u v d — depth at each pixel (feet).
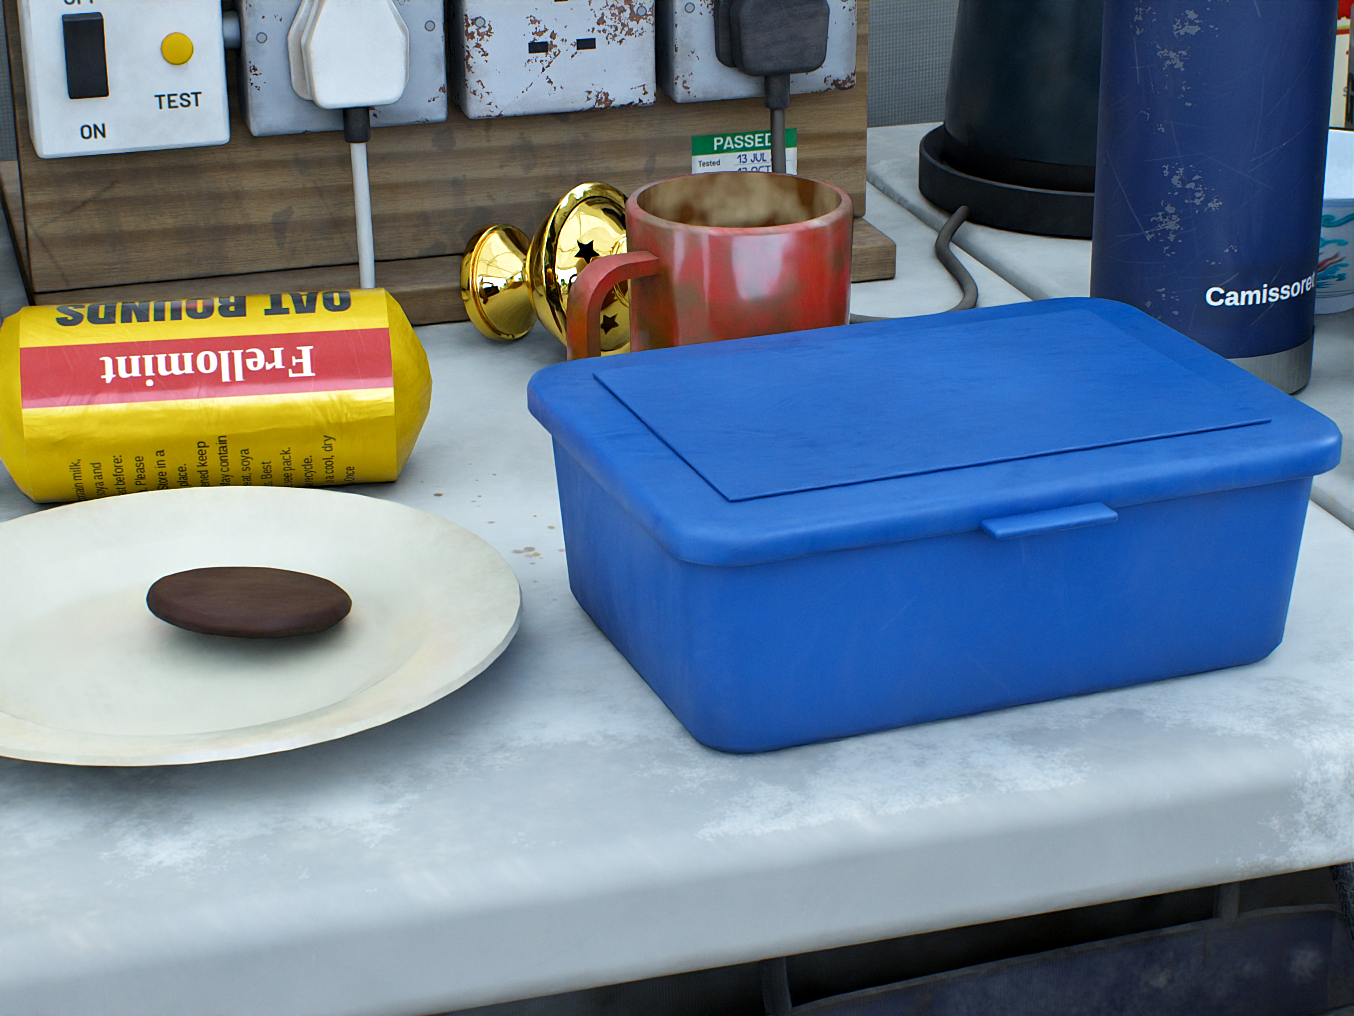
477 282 3.816
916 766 2.688
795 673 2.674
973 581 2.705
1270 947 5.707
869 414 2.838
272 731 2.636
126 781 2.673
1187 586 2.803
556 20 3.879
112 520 3.135
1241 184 3.502
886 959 5.999
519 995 2.552
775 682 2.670
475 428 3.576
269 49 3.778
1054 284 4.138
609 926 2.547
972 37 4.421
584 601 2.992
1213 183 3.503
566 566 3.153
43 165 3.863
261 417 3.258
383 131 3.986
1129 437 2.770
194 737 2.641
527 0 3.857
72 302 3.893
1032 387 2.911
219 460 3.278
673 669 2.732
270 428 3.264
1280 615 2.870
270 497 3.179
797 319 3.365
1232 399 2.871
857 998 5.408
